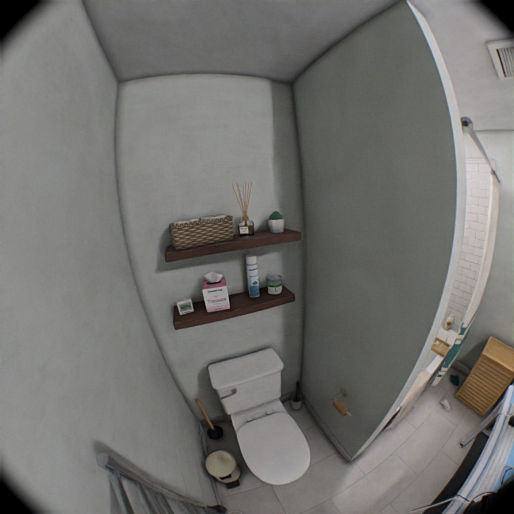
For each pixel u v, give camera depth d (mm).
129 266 788
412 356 510
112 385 377
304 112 831
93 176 468
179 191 822
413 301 512
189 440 807
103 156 533
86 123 366
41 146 196
